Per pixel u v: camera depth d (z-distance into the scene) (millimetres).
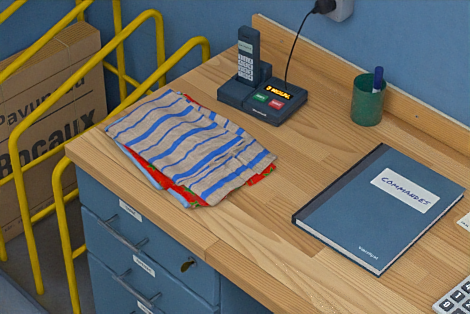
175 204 1935
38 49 2524
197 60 2632
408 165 1996
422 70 2050
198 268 1939
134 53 2847
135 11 2735
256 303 2102
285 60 2306
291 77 2256
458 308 1714
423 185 1951
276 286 1777
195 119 2086
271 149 2064
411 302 1750
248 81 2173
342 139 2091
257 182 1986
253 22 2352
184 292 2036
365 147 2072
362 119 2111
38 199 2903
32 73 2633
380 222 1871
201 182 1949
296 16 2256
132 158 2019
